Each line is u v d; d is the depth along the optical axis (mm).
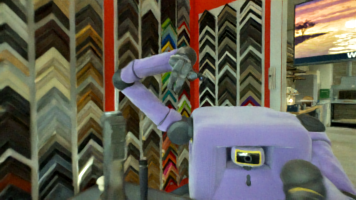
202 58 2396
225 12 2150
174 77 465
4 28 1182
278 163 696
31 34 1291
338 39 1374
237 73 2101
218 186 721
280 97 1807
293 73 5898
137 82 806
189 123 811
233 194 713
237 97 2108
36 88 1297
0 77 1170
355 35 1316
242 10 2027
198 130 705
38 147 1310
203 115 784
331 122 7121
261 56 1920
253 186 714
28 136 1271
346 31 1346
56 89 1382
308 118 772
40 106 1312
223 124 697
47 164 1352
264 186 711
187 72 463
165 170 2136
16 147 1229
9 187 1201
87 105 1533
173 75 463
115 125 341
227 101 2193
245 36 2011
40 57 1309
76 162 1504
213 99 2310
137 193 751
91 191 767
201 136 687
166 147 2110
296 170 390
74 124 1490
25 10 1257
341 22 1363
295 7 1549
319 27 1445
